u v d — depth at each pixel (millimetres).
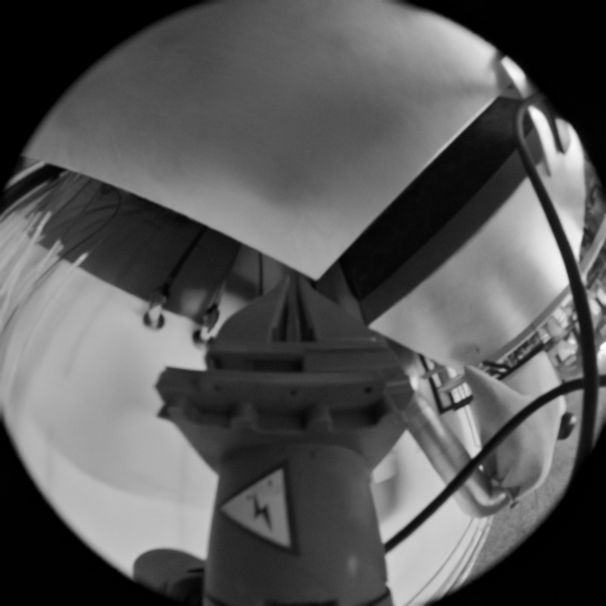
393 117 109
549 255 205
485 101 63
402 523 315
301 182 158
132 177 122
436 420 395
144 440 208
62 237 180
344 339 63
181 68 56
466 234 210
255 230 190
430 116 101
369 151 136
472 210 204
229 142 124
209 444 51
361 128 121
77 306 228
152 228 479
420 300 283
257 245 203
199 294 470
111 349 253
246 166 142
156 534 98
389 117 110
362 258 407
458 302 295
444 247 240
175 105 84
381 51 57
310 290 103
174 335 365
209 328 339
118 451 163
